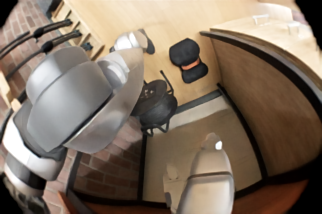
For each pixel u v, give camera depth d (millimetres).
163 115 621
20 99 118
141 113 541
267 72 184
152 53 640
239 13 346
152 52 633
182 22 495
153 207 396
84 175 348
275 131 191
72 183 226
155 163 714
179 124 855
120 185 501
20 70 141
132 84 142
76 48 67
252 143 349
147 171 694
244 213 69
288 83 95
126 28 527
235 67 422
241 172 335
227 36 273
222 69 633
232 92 621
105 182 429
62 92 51
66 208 84
